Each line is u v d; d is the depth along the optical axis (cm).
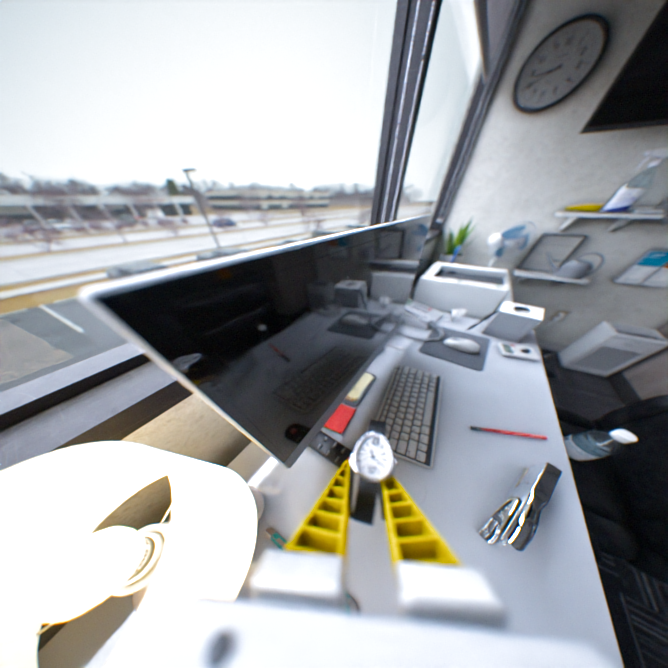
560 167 105.2
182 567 11.0
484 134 109.1
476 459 39.6
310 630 5.3
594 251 120.1
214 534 14.1
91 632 23.9
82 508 19.1
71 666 22.2
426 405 48.8
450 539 30.3
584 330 149.9
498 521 32.0
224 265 9.8
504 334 72.1
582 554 29.0
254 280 11.6
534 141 103.4
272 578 6.7
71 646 23.2
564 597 25.9
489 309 85.4
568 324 151.9
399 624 5.3
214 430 37.2
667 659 56.5
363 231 20.0
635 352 126.3
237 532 17.0
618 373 139.6
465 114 107.5
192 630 5.4
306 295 16.3
